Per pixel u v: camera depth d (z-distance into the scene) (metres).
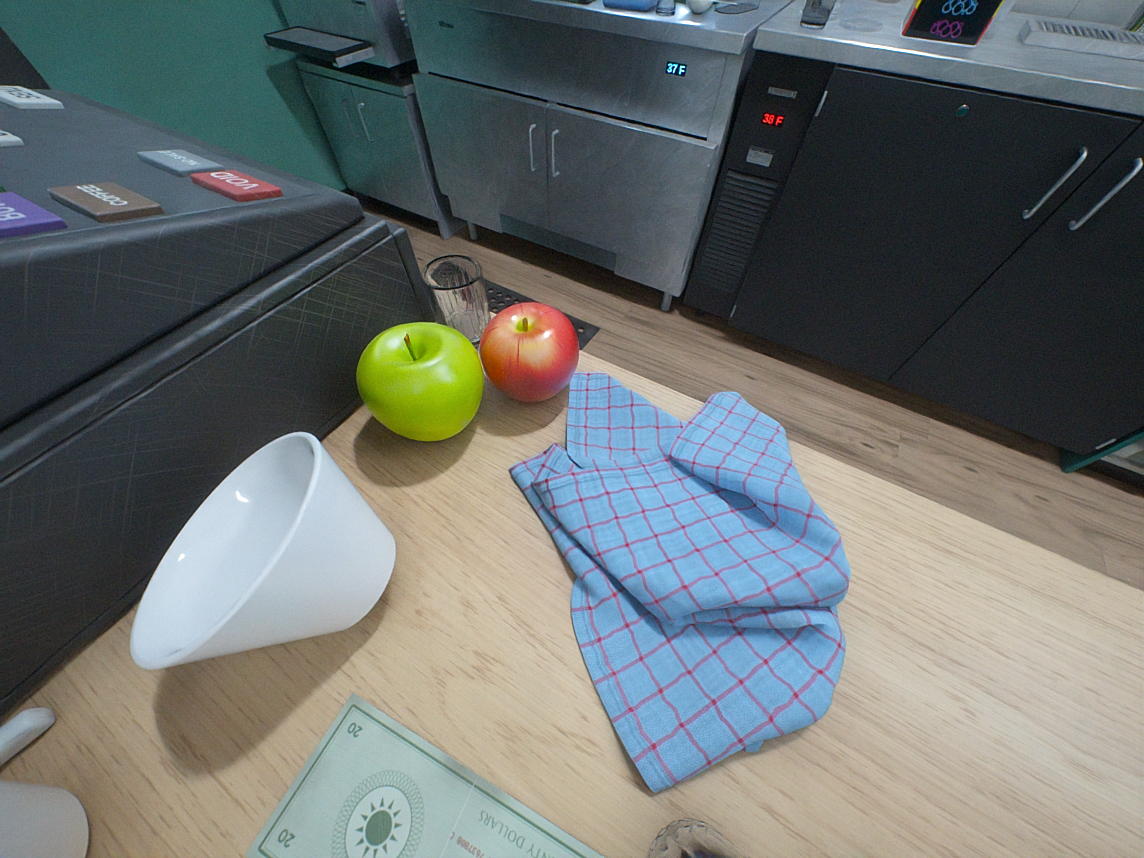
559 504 0.251
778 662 0.206
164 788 0.186
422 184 1.847
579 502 0.250
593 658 0.218
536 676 0.214
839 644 0.202
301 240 0.231
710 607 0.208
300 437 0.200
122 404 0.186
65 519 0.185
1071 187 0.901
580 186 1.475
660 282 1.648
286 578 0.155
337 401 0.290
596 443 0.294
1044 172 0.905
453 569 0.245
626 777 0.192
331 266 0.243
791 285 1.365
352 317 0.271
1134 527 1.247
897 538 0.261
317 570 0.167
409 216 2.165
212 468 0.233
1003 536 0.263
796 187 1.161
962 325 1.196
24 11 1.153
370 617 0.229
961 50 0.888
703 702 0.197
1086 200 0.903
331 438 0.296
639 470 0.276
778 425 0.303
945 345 1.257
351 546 0.184
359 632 0.224
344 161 2.002
